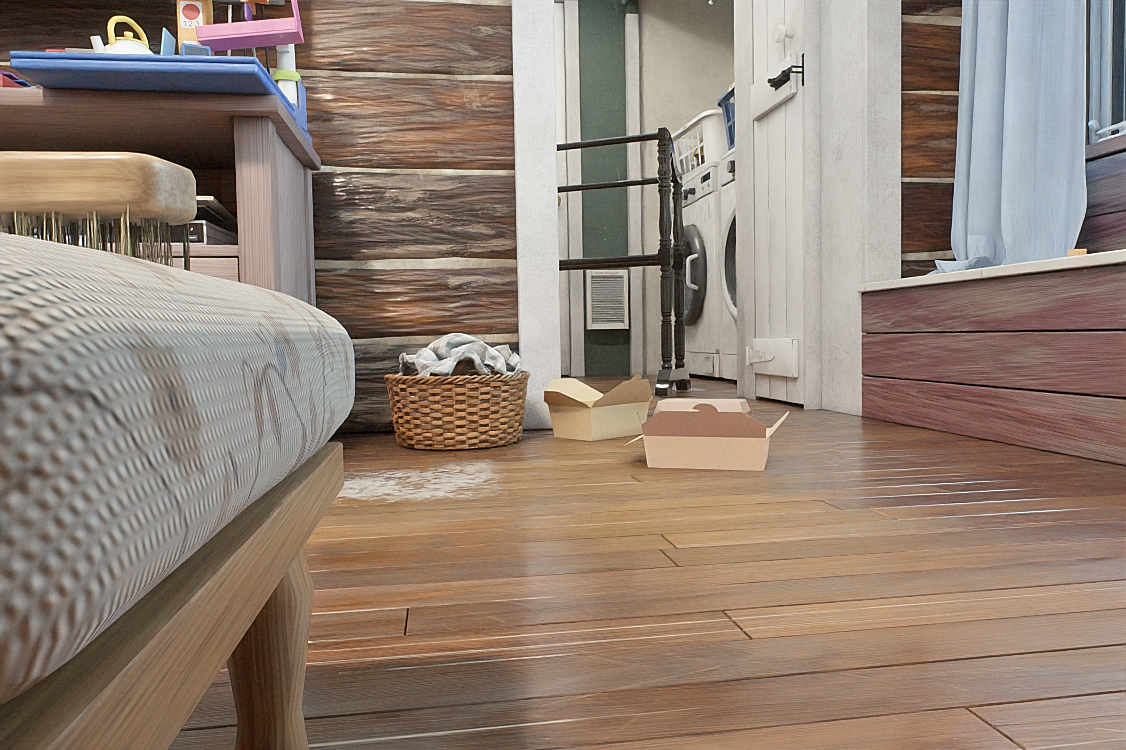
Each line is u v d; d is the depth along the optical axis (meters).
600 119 4.177
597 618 0.603
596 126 4.176
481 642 0.561
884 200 1.956
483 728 0.437
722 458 1.252
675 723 0.439
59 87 1.217
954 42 1.995
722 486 1.115
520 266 1.820
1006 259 1.684
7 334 0.096
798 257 2.230
